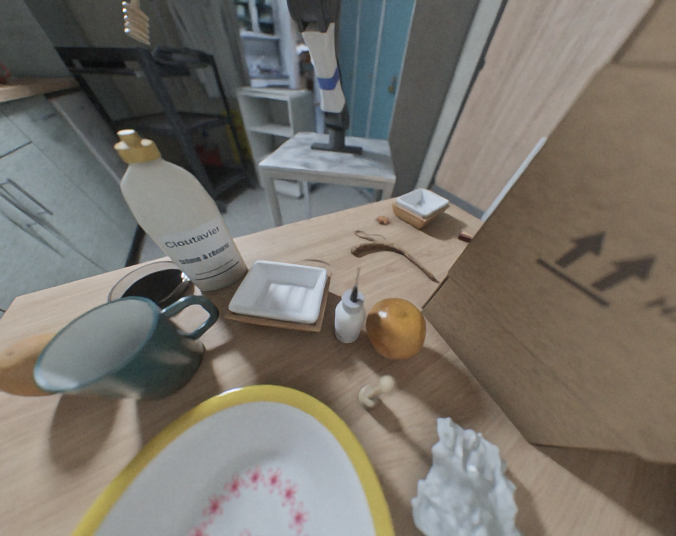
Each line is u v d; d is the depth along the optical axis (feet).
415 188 6.770
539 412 0.550
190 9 5.056
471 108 4.443
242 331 0.821
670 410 0.325
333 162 1.993
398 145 5.179
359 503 0.423
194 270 0.812
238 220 5.345
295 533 0.449
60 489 0.472
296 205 6.091
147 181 0.552
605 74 0.290
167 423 0.589
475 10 3.732
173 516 0.439
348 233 1.355
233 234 4.907
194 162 4.425
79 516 0.445
